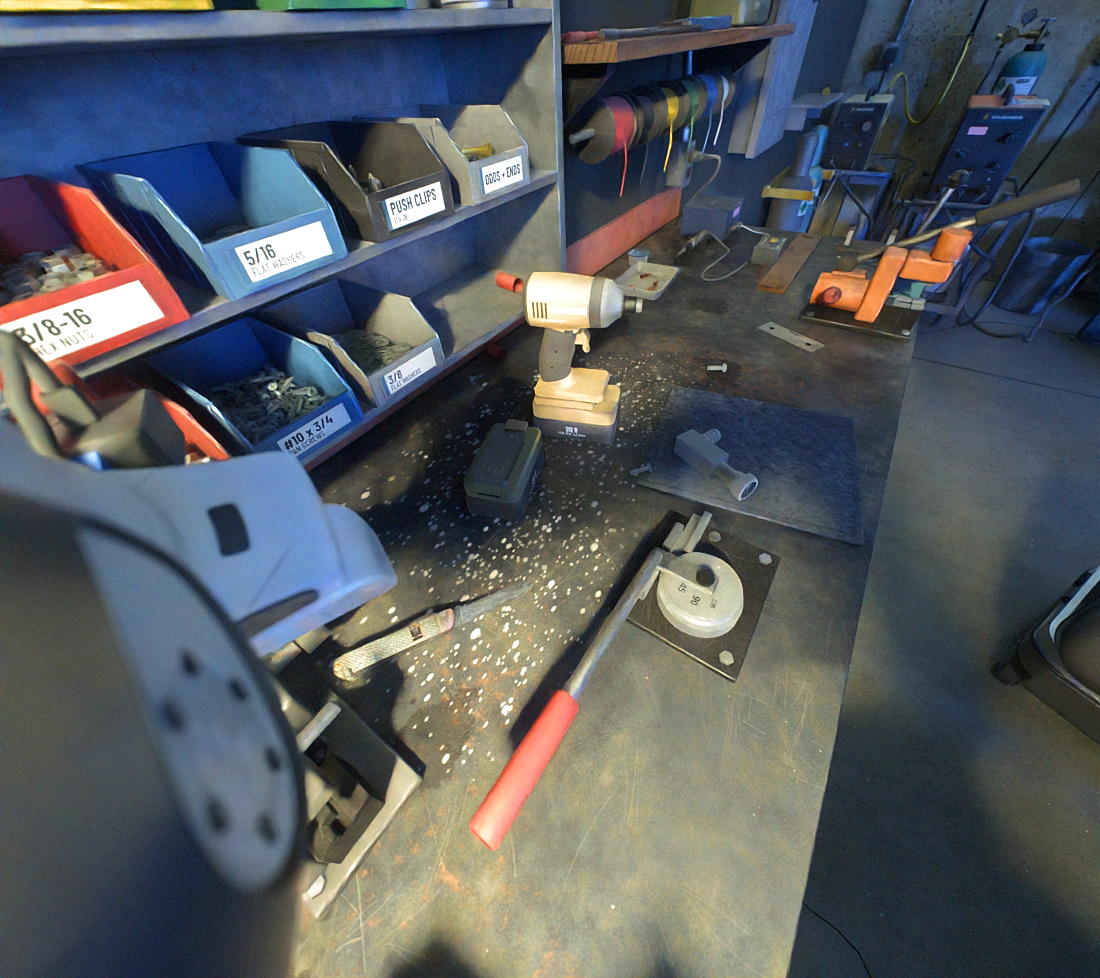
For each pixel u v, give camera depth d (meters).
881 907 0.908
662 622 0.439
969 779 1.050
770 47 1.346
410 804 0.351
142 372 0.439
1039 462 1.757
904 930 0.883
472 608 0.460
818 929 0.891
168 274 0.371
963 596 1.376
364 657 0.416
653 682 0.407
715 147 1.470
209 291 0.337
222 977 0.054
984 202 2.130
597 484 0.589
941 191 2.119
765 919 0.296
